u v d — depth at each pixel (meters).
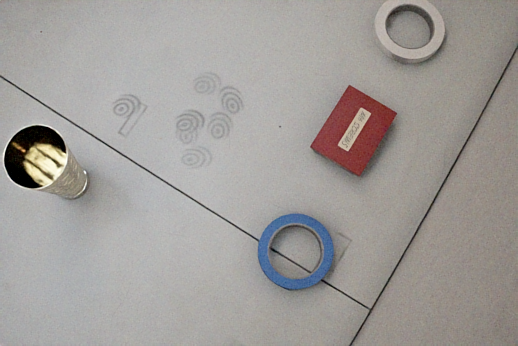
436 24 0.930
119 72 0.933
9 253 0.871
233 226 0.880
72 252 0.871
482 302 0.442
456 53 0.940
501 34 0.947
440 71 0.933
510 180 0.561
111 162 0.901
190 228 0.879
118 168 0.899
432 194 0.889
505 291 0.410
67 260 0.868
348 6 0.958
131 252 0.871
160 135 0.910
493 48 0.942
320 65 0.935
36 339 0.843
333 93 0.925
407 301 0.679
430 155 0.903
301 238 0.875
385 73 0.932
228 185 0.893
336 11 0.956
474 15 0.955
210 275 0.864
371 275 0.863
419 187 0.892
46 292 0.858
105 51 0.941
